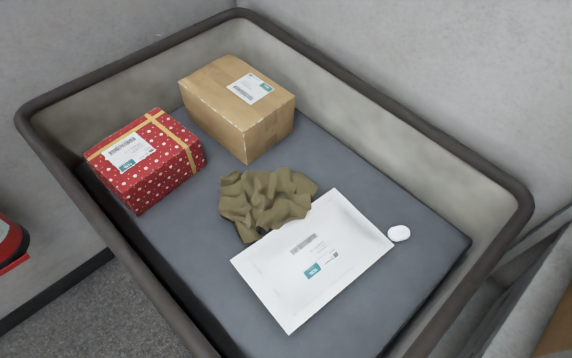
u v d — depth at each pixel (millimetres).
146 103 1099
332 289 830
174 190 1001
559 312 623
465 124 837
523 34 642
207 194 998
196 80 1033
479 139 834
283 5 1044
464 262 955
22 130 808
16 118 825
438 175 936
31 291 1374
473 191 879
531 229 876
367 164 1077
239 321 815
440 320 610
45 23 846
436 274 894
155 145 935
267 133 1023
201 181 1021
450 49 757
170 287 853
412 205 1004
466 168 851
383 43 871
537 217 844
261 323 815
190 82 1028
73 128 976
